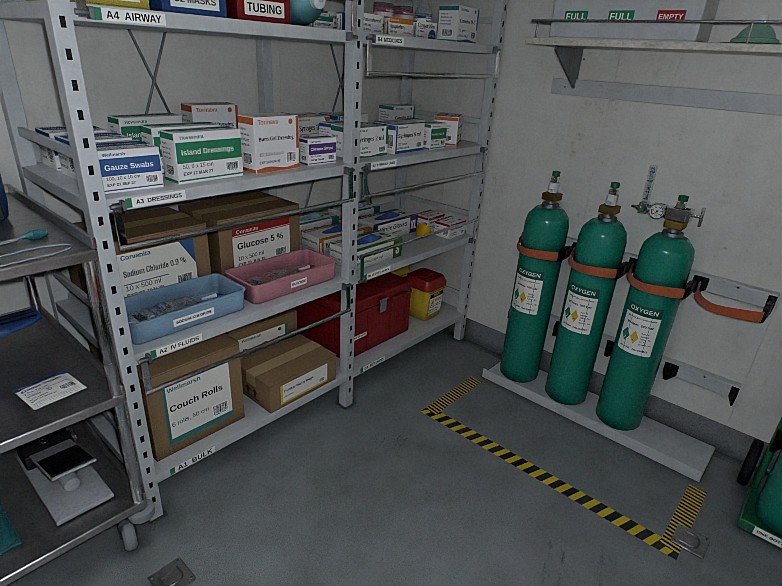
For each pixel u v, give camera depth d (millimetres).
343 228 1580
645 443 1743
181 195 1133
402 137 1665
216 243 1491
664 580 1291
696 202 1588
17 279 1346
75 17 888
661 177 1633
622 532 1418
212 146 1188
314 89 1845
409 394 1942
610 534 1409
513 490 1535
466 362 2170
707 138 1522
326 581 1238
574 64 1667
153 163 1101
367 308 1855
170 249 1378
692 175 1575
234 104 1489
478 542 1362
